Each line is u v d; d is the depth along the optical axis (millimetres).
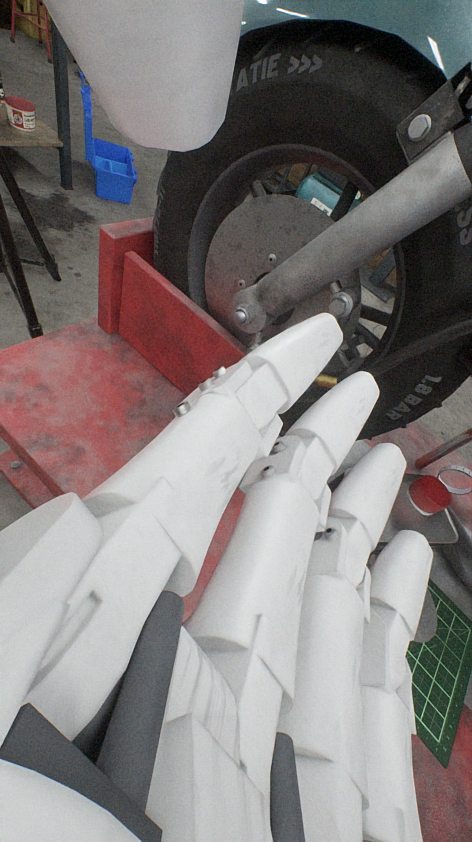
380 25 213
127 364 530
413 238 269
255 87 277
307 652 50
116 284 483
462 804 346
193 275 443
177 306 437
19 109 1418
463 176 196
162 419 493
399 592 73
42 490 807
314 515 59
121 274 477
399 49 229
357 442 605
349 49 238
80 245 1474
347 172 284
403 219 223
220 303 422
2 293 1172
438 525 299
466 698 408
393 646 67
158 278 437
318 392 421
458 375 311
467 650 441
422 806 334
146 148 2353
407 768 53
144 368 537
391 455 86
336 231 253
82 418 450
